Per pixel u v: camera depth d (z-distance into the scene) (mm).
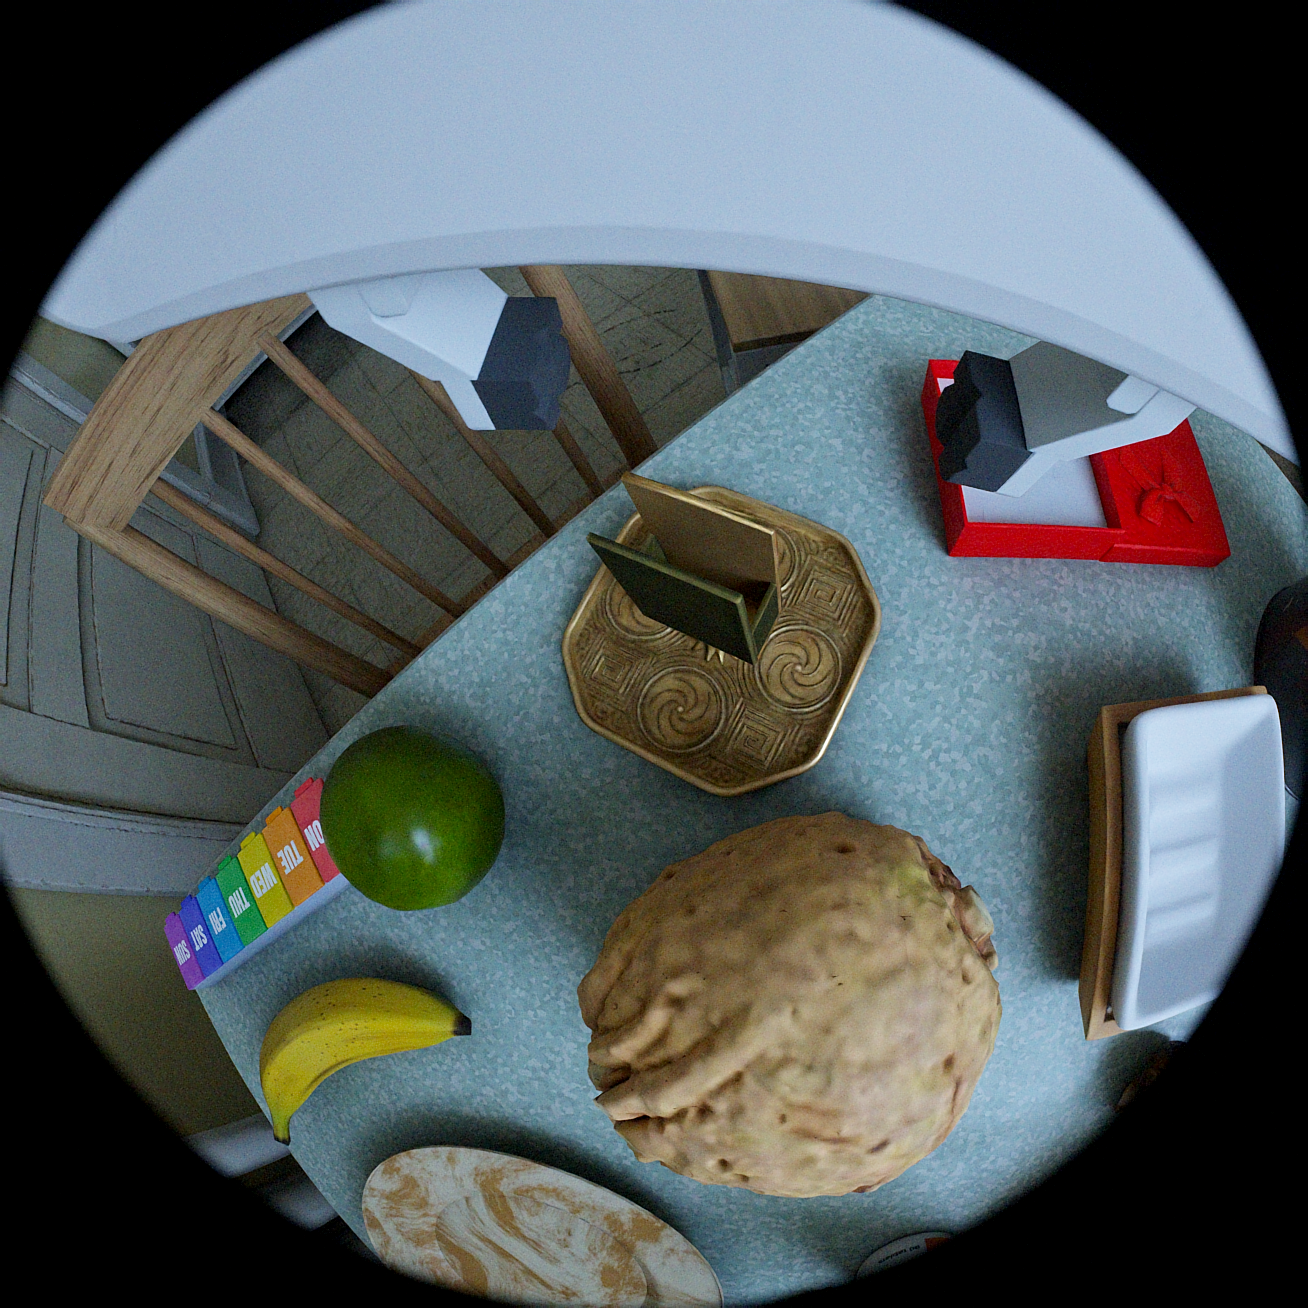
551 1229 172
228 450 1532
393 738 198
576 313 429
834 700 216
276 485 1445
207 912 238
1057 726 197
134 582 813
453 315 77
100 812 463
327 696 1191
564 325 434
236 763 811
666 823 226
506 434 1264
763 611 177
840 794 213
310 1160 207
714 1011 107
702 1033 106
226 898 237
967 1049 98
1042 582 213
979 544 212
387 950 237
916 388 252
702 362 1196
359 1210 192
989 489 87
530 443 1239
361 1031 195
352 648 1207
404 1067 217
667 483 268
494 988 221
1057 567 213
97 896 399
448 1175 182
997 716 205
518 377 82
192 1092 329
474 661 266
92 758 517
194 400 304
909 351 258
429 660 272
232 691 941
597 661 243
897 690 219
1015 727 202
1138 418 55
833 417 257
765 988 105
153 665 755
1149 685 188
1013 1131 147
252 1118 259
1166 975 126
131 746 602
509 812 242
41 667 495
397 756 190
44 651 513
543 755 246
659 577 159
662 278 1305
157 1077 306
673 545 193
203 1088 345
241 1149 220
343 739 273
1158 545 186
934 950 106
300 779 273
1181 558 188
